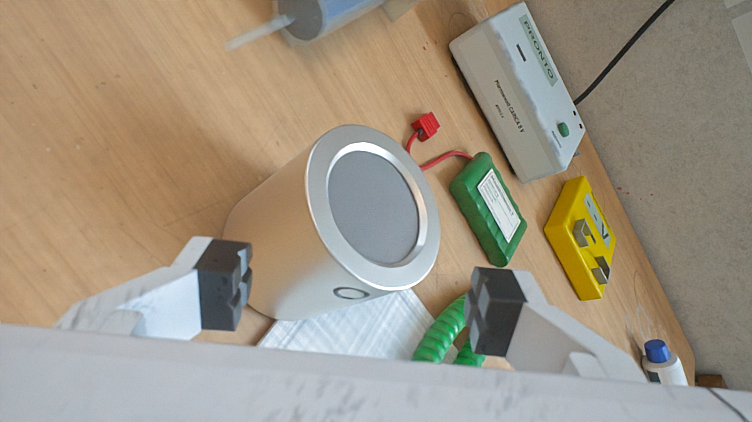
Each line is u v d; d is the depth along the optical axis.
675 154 0.523
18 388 0.059
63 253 0.141
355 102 0.259
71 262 0.141
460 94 0.351
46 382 0.061
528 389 0.070
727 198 0.518
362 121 0.259
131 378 0.063
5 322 0.127
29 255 0.134
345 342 0.204
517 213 0.334
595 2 0.490
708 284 0.576
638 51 0.492
